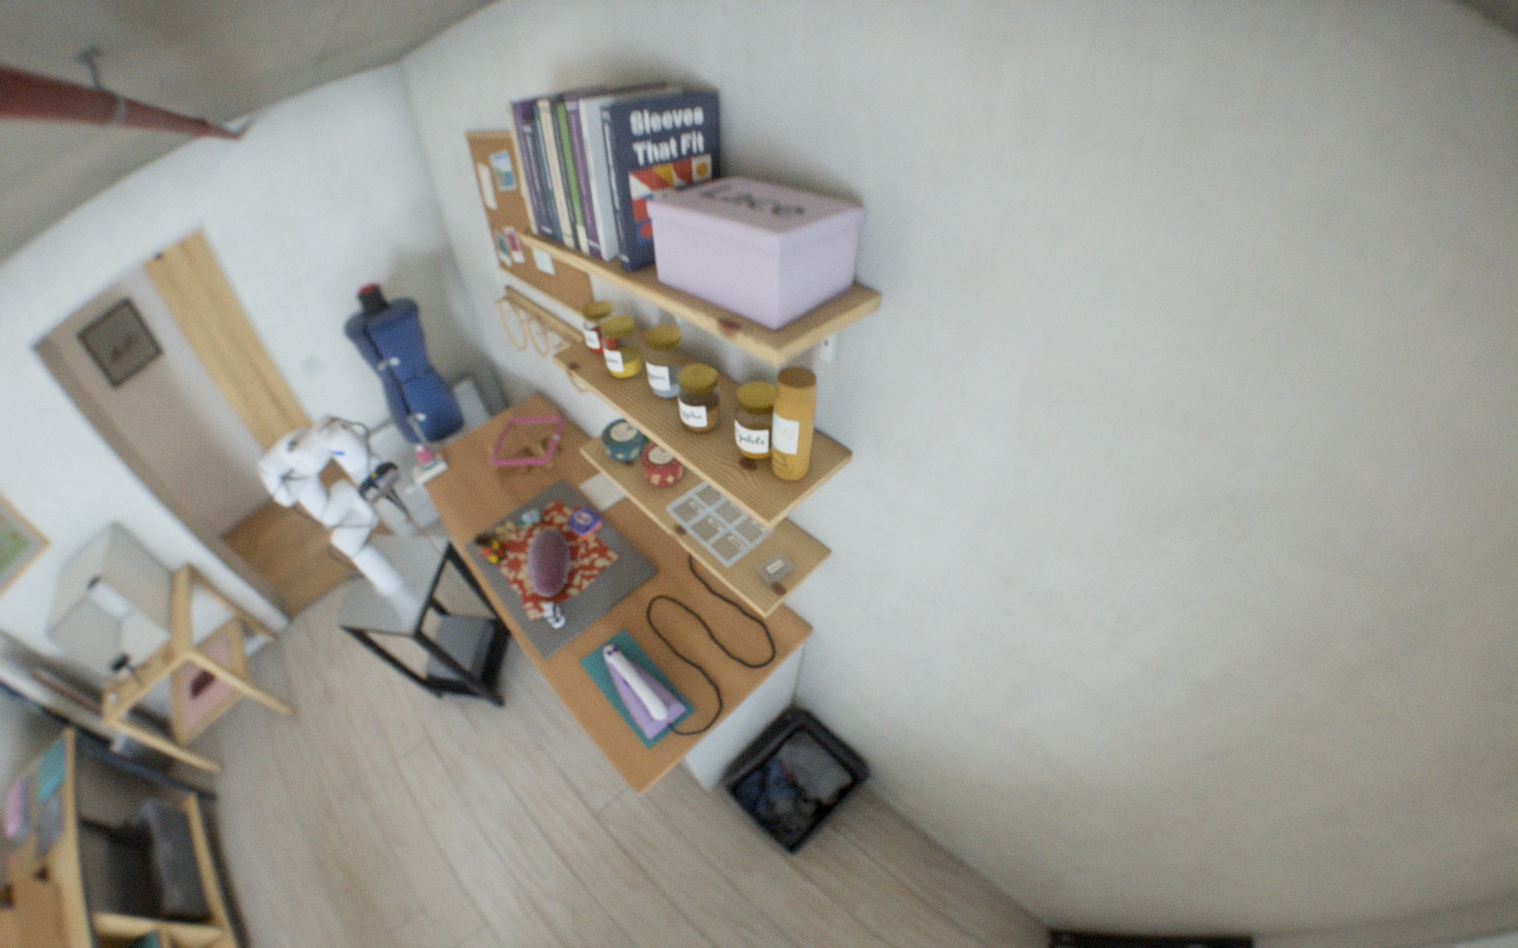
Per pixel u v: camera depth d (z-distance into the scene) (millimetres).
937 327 557
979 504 660
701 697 1149
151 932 606
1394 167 139
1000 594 720
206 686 1485
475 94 997
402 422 1759
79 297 745
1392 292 183
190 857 1037
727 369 921
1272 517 351
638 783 1004
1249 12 159
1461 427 166
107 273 808
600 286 1093
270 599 2014
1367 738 307
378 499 946
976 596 764
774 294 484
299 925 1139
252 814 1402
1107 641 599
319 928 1159
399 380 1636
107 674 1005
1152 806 667
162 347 1703
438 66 1054
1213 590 438
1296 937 448
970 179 422
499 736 1857
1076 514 547
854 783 1719
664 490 1113
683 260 546
